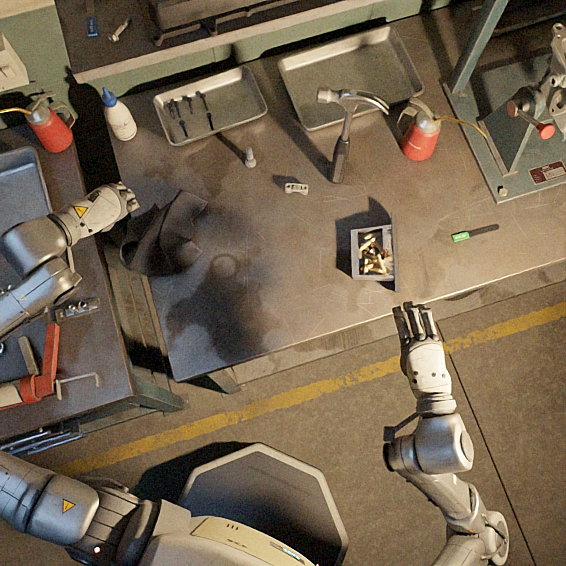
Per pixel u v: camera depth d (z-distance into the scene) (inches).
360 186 50.12
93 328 46.78
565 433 78.05
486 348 81.50
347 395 79.85
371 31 53.07
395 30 53.07
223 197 49.97
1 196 50.15
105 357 46.08
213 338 46.42
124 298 76.88
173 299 47.40
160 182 50.45
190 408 79.36
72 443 78.43
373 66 53.50
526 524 74.84
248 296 47.40
